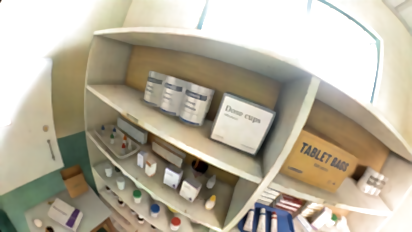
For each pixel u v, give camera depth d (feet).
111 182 2.054
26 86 0.546
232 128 1.232
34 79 0.645
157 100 1.695
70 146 1.986
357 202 0.656
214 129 1.280
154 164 1.619
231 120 1.218
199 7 1.656
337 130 1.302
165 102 1.565
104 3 1.517
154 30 0.968
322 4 1.049
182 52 1.868
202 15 1.734
